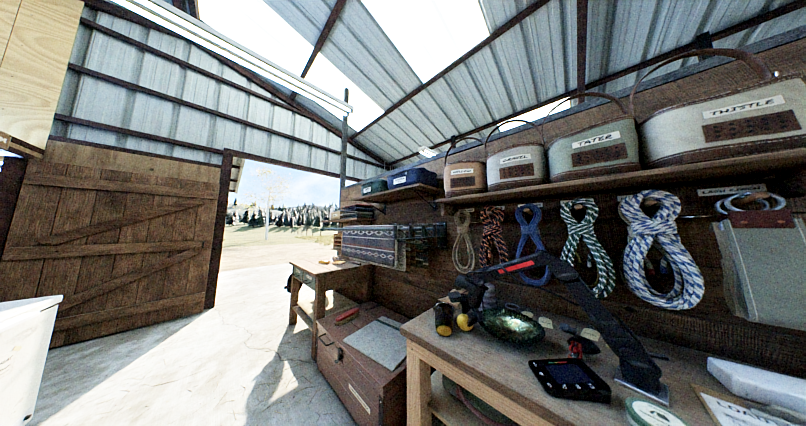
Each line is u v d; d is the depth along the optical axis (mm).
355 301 1959
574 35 1754
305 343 1508
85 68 1744
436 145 3650
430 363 611
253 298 2491
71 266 1529
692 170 440
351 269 1569
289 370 1221
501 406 455
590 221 625
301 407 968
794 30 502
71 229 1542
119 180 1731
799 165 407
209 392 1060
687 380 450
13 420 800
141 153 1932
